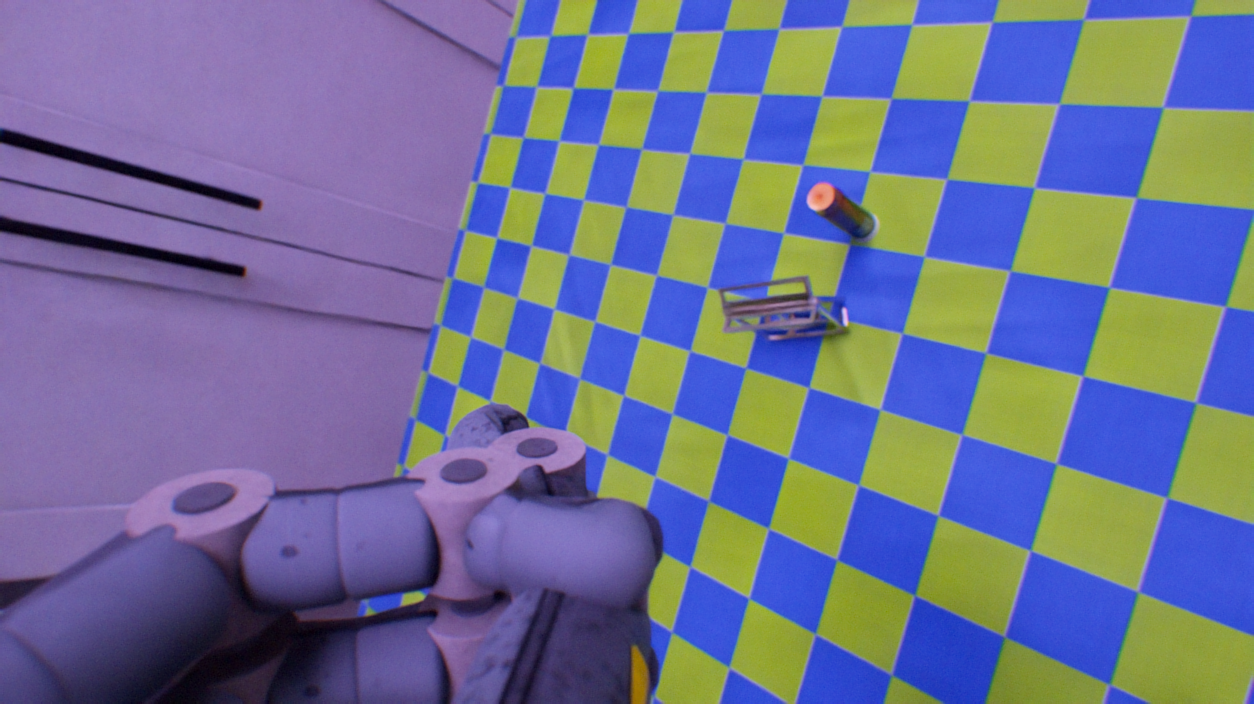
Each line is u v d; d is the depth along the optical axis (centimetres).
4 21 58.3
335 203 81.6
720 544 44.9
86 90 63.2
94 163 60.5
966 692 35.7
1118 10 35.6
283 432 83.6
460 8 88.3
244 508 8.0
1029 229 36.7
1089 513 33.6
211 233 72.5
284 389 82.6
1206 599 30.7
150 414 72.6
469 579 8.6
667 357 49.1
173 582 7.2
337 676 8.6
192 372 74.7
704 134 49.8
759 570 43.1
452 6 87.4
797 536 41.9
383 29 82.3
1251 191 31.6
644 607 8.7
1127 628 32.2
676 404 48.2
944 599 36.8
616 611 7.9
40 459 66.4
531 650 7.1
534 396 56.2
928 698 36.6
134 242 67.7
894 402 39.6
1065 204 35.9
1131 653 32.0
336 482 90.3
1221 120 32.6
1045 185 36.5
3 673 5.9
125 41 64.5
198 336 74.4
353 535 8.1
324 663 8.6
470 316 62.1
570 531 8.0
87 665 6.3
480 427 12.3
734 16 49.6
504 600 9.6
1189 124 33.3
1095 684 32.6
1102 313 34.3
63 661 6.2
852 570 39.8
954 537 36.9
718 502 45.3
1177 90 33.7
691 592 45.6
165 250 66.2
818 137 44.5
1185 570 31.2
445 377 63.1
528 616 7.6
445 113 90.7
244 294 76.2
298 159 78.2
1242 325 31.2
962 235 38.6
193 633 7.3
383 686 8.7
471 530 8.3
